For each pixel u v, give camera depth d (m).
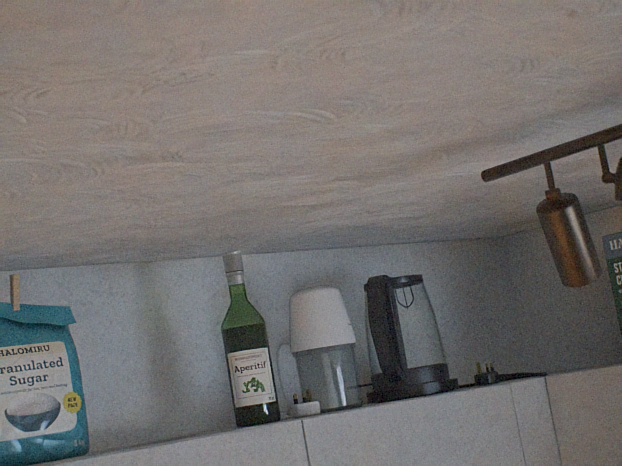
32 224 1.696
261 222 2.027
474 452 2.228
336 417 2.051
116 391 2.181
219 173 1.548
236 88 1.155
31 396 1.833
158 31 0.949
